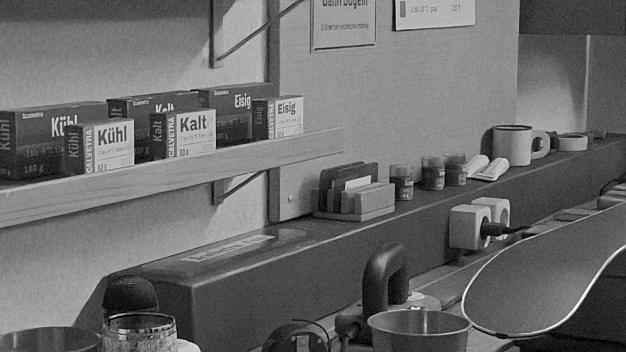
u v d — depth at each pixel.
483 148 2.511
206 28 1.704
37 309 1.457
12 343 1.171
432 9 2.249
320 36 1.920
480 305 1.314
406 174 2.084
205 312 1.519
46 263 1.464
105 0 1.521
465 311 1.311
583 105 3.089
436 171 2.192
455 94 2.374
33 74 1.423
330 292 1.784
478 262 2.145
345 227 1.855
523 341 1.584
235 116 1.688
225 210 1.775
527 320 1.279
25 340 1.180
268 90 1.751
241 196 1.808
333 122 1.979
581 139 2.737
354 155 2.047
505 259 1.393
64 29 1.462
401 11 2.141
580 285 1.314
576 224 1.573
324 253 1.761
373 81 2.085
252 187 1.831
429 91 2.275
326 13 1.931
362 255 1.861
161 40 1.620
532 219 2.467
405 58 2.181
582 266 1.356
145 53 1.594
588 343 1.548
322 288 1.764
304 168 1.912
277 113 1.652
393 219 1.941
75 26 1.478
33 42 1.420
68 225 1.492
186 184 1.434
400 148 2.190
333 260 1.785
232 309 1.570
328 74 1.954
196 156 1.447
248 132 1.717
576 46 3.011
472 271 2.077
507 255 1.403
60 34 1.457
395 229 1.949
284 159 1.614
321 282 1.760
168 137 1.456
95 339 1.165
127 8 1.557
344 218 1.906
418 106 2.240
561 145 2.731
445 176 2.250
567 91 2.981
